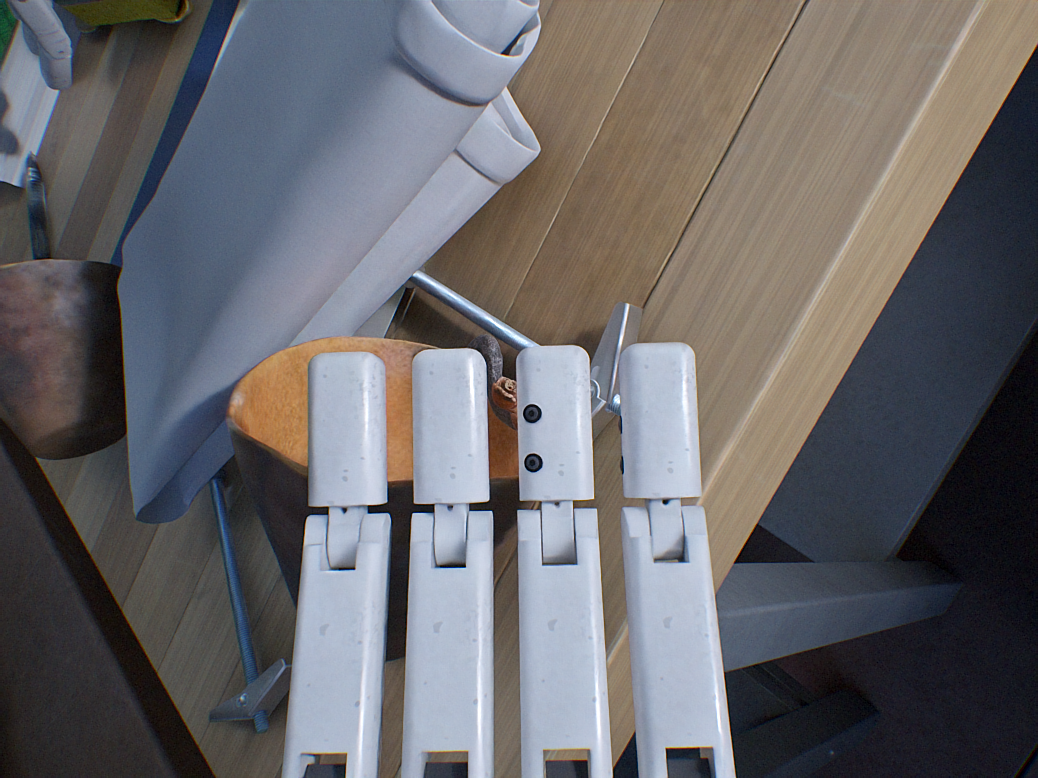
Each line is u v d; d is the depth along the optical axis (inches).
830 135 7.62
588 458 5.87
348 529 5.89
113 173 17.36
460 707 5.30
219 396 9.87
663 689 5.30
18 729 15.76
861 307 8.26
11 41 19.16
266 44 8.97
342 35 7.54
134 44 17.82
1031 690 34.79
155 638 13.30
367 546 5.78
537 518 5.90
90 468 15.73
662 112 8.84
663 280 8.48
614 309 8.23
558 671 5.37
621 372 6.03
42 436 13.29
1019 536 36.00
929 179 7.92
